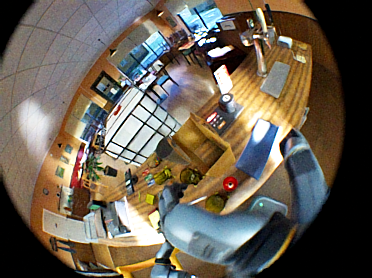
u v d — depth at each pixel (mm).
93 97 4378
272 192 609
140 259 724
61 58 1186
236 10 1302
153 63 4767
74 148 4678
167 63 5024
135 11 2411
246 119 543
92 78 3946
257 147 420
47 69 924
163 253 174
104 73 4108
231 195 380
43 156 2372
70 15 549
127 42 3787
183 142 575
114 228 545
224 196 399
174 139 526
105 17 1446
